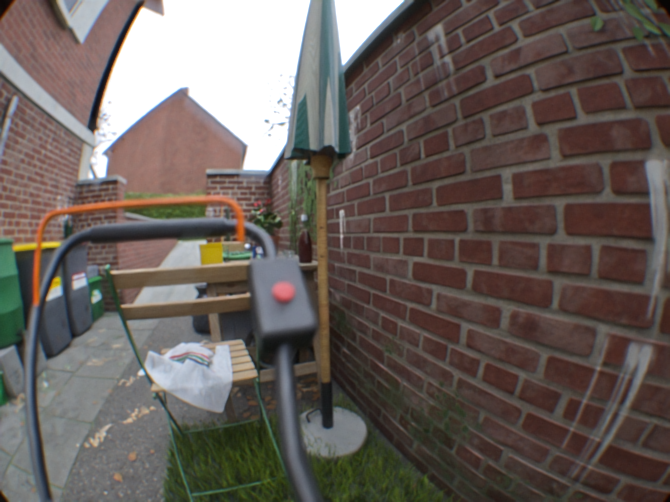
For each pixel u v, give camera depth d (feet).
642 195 0.545
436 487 1.892
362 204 3.309
